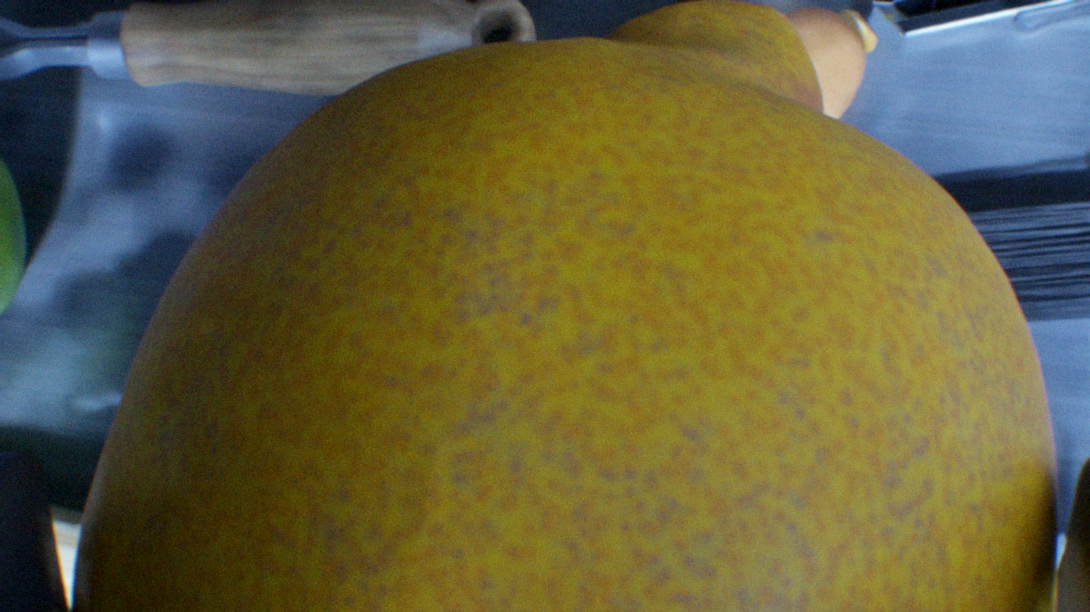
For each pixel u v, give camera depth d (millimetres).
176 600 93
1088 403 375
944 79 404
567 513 84
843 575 87
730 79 105
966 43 406
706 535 84
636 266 89
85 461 417
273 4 410
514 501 84
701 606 84
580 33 426
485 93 98
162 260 430
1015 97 400
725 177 93
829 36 381
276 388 91
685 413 86
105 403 421
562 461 85
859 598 87
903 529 89
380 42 405
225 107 440
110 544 101
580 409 86
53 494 416
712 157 94
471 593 84
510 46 105
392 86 105
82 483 415
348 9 406
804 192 94
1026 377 103
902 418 90
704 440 85
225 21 412
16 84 454
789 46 120
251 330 95
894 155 108
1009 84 401
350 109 106
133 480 101
